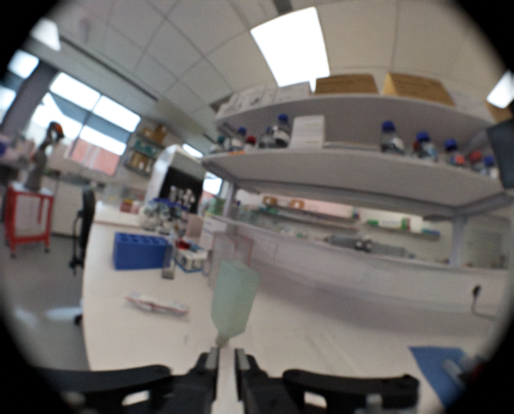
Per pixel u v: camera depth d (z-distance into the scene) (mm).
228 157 637
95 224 423
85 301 109
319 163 471
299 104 523
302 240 629
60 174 828
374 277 435
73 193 970
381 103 341
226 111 771
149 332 144
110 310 135
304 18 480
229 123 793
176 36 674
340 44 593
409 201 451
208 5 421
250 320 280
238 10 481
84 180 1376
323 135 427
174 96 1597
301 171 590
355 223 2913
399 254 499
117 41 498
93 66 654
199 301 303
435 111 213
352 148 659
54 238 680
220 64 1057
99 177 1618
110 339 85
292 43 725
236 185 1011
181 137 3015
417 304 285
